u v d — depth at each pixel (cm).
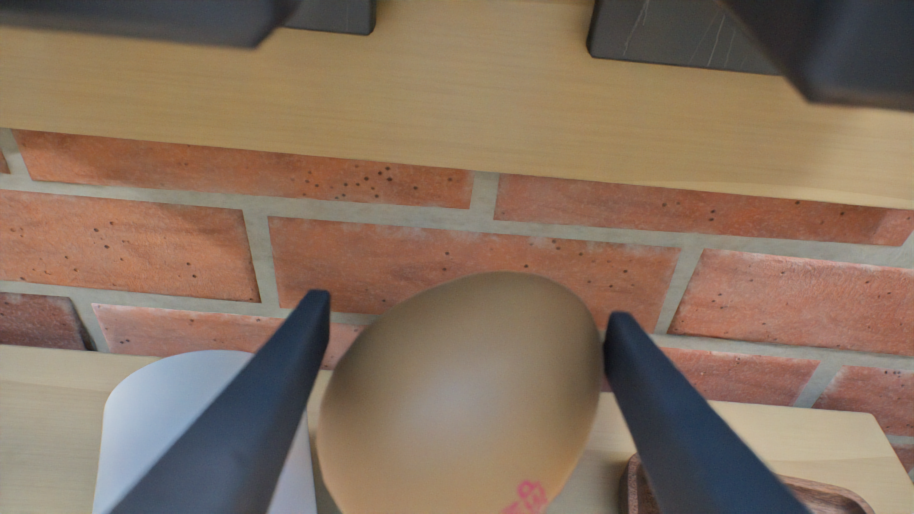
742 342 36.5
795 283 33.2
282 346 8.7
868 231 31.0
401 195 30.3
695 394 8.4
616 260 32.4
